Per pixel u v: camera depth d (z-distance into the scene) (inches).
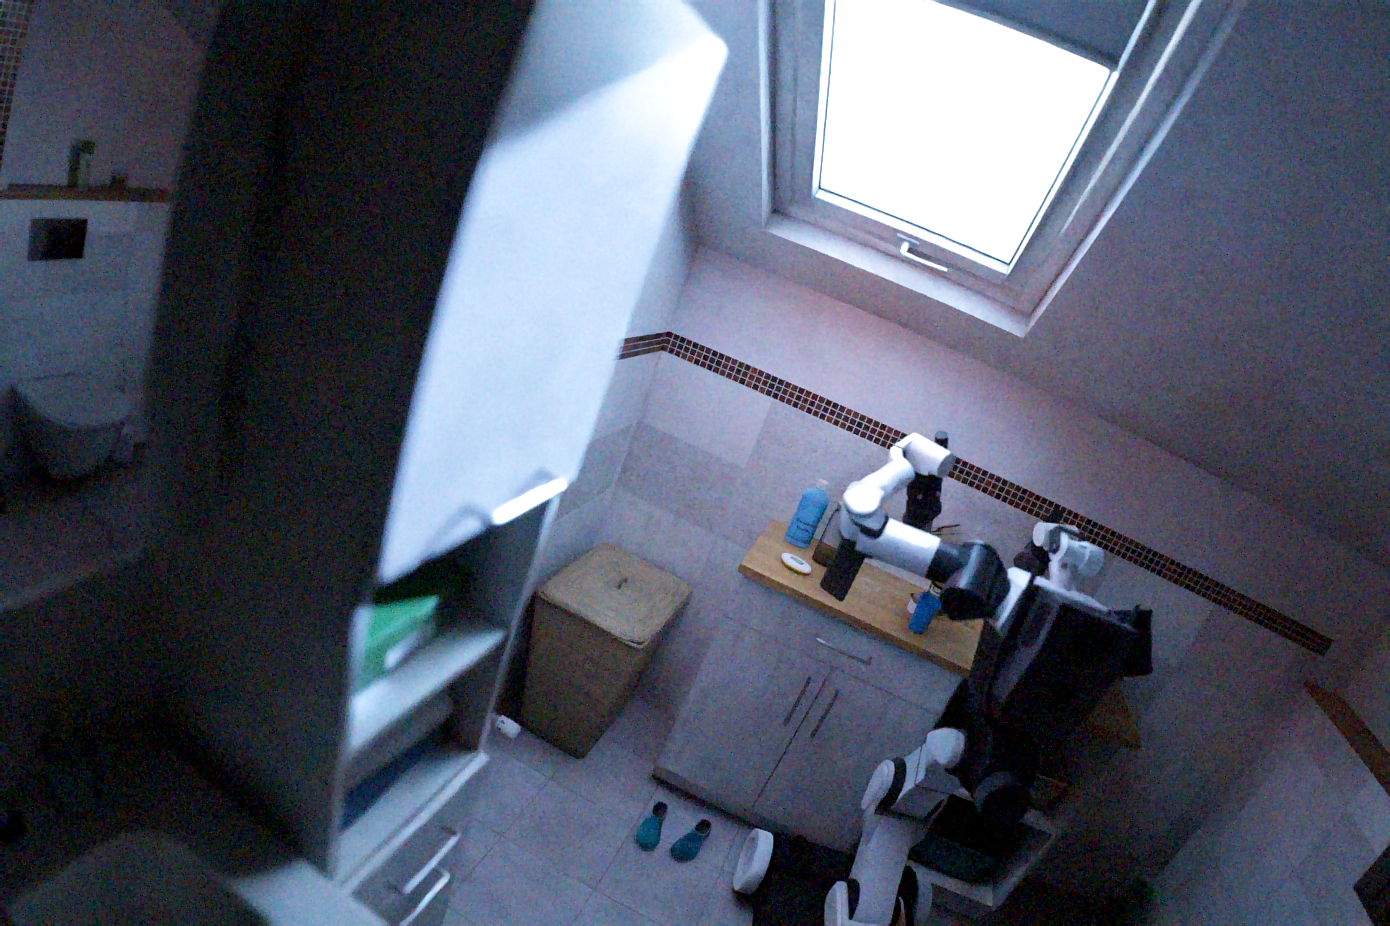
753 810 84.64
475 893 64.70
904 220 72.64
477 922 61.54
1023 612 54.66
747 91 59.20
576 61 22.61
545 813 78.50
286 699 28.97
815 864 74.61
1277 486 68.51
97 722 29.09
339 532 25.55
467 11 19.98
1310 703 70.97
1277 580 73.57
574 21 21.33
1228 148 38.44
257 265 24.58
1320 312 44.76
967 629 81.28
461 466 27.87
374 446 24.15
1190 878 76.85
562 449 36.99
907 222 72.69
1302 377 52.04
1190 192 43.69
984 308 74.03
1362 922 44.68
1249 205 41.22
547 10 19.82
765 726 81.70
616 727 97.42
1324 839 56.67
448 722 47.08
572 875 71.36
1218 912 67.30
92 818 25.46
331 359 24.10
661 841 80.40
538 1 19.29
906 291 76.42
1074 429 79.44
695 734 84.91
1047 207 57.27
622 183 30.08
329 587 26.35
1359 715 66.88
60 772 23.80
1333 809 57.74
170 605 30.97
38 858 22.05
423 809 40.85
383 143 21.80
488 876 67.31
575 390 35.32
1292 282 44.32
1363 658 70.41
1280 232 41.31
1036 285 68.14
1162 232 48.72
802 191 74.86
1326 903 51.00
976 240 69.57
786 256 82.16
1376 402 48.07
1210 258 47.86
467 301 23.47
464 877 65.93
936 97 55.07
